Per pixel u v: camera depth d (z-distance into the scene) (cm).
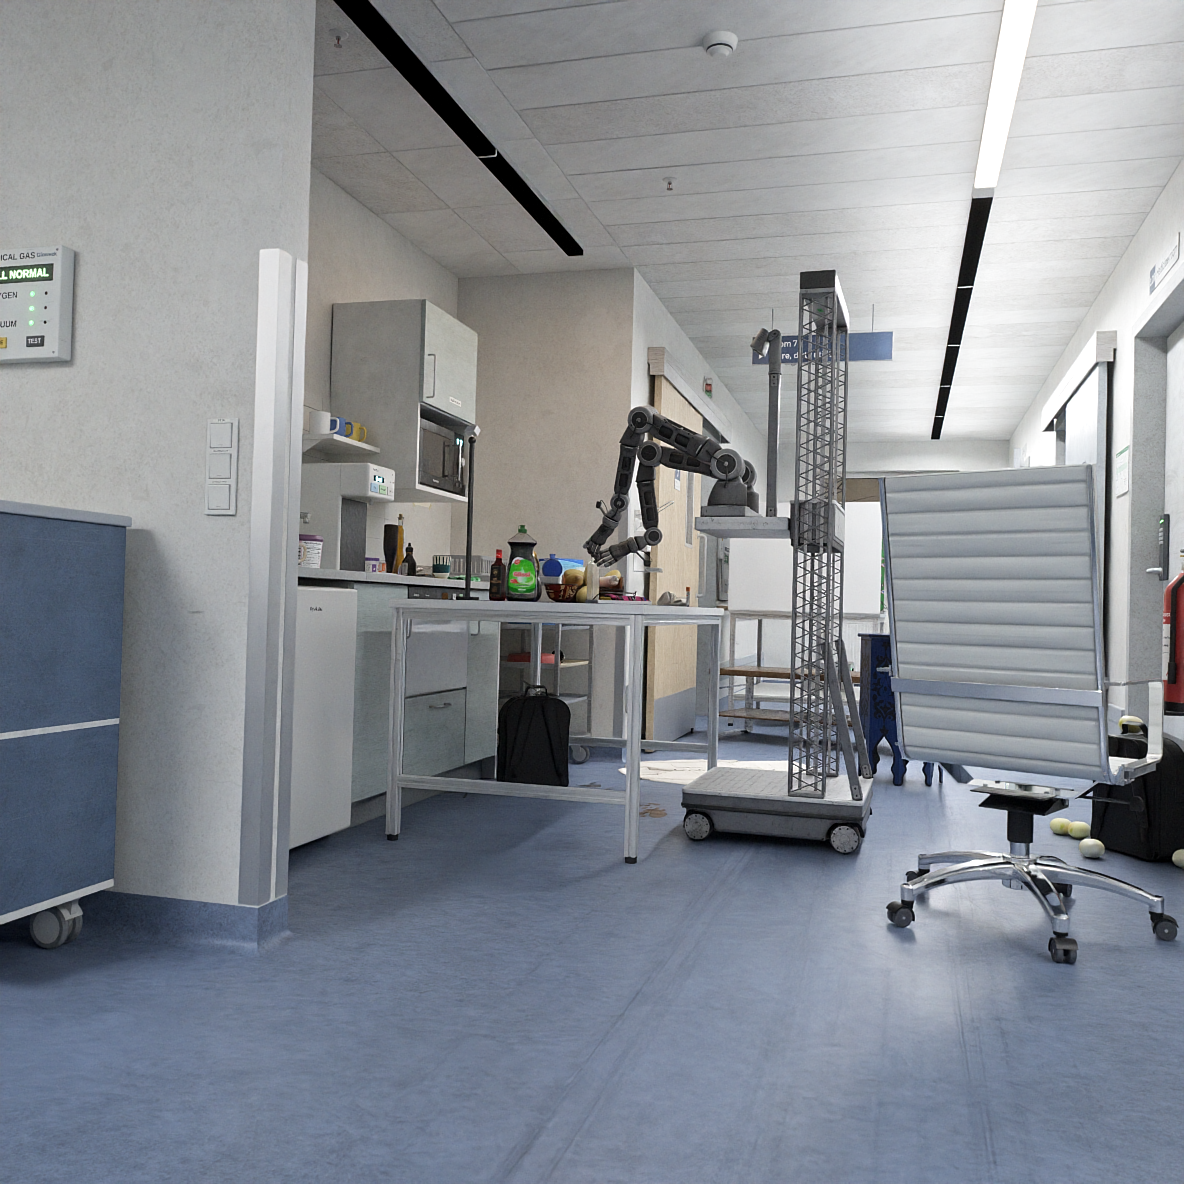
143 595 254.5
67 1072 180.1
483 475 588.7
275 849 250.7
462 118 387.6
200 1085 176.6
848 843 359.1
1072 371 616.6
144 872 252.4
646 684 616.2
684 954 250.8
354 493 420.5
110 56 261.0
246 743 245.9
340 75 370.0
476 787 355.4
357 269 486.6
